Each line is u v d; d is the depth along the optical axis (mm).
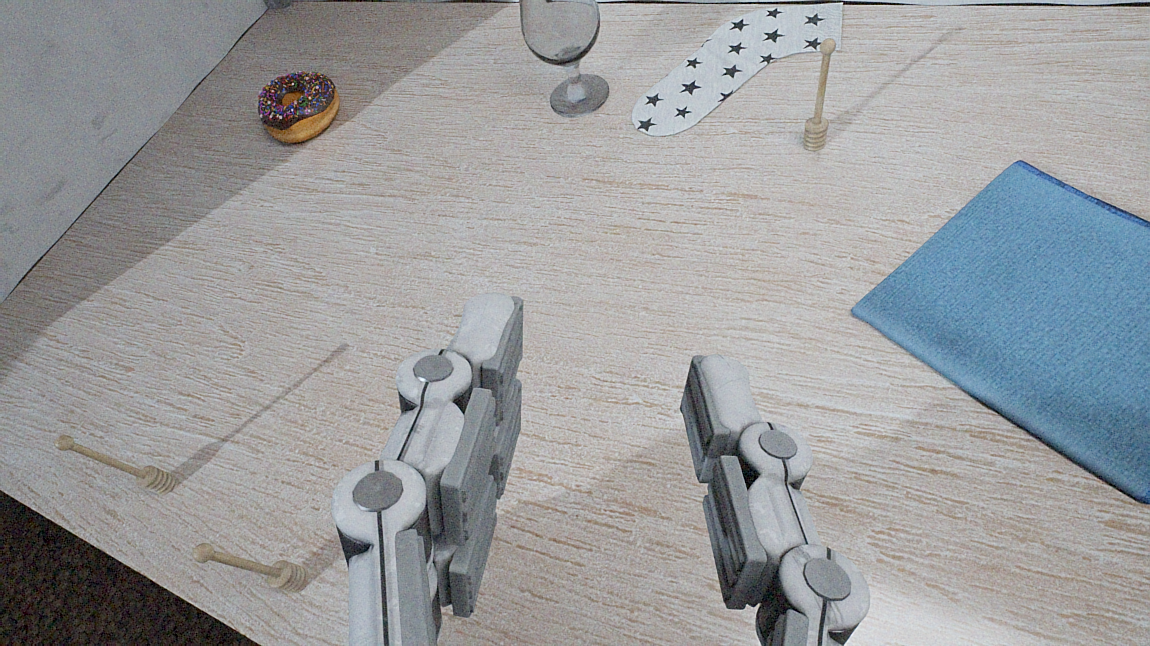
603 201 615
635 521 448
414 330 590
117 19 826
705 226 568
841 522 414
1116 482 382
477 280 603
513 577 449
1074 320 437
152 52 874
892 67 611
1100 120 523
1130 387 406
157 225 781
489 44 804
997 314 453
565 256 591
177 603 1382
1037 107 545
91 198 846
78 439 626
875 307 477
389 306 614
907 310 471
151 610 1389
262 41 962
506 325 136
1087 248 461
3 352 727
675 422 479
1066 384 416
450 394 118
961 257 482
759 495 119
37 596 1483
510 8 836
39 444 635
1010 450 411
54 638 1413
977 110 559
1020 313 449
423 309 601
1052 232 474
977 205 501
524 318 565
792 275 519
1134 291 437
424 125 750
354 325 612
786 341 490
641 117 660
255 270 691
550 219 620
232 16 970
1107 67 548
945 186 527
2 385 697
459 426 112
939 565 388
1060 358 426
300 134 775
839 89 614
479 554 126
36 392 677
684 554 428
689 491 449
